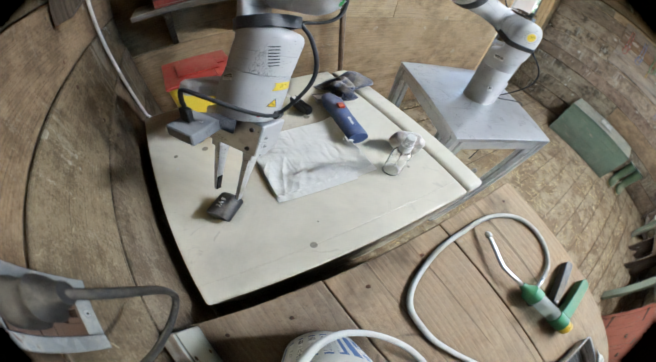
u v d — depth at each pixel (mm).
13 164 110
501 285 306
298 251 379
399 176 475
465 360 228
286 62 222
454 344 252
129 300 196
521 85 2353
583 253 1189
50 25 145
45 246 122
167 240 417
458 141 540
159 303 248
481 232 361
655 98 833
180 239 372
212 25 751
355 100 606
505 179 1530
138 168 456
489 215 371
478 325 268
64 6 133
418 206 439
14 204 101
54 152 186
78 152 243
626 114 1306
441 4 1046
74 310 77
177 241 369
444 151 529
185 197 419
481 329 264
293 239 390
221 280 339
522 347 234
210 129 216
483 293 299
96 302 144
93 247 195
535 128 593
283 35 198
